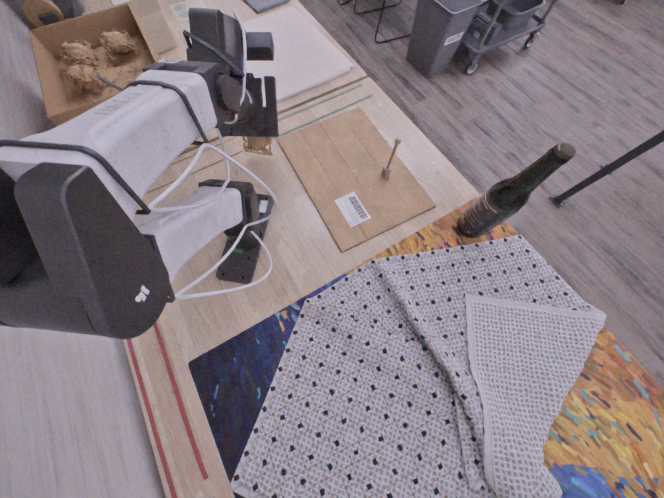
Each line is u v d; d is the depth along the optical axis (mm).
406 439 396
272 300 477
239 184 395
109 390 400
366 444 393
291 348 444
